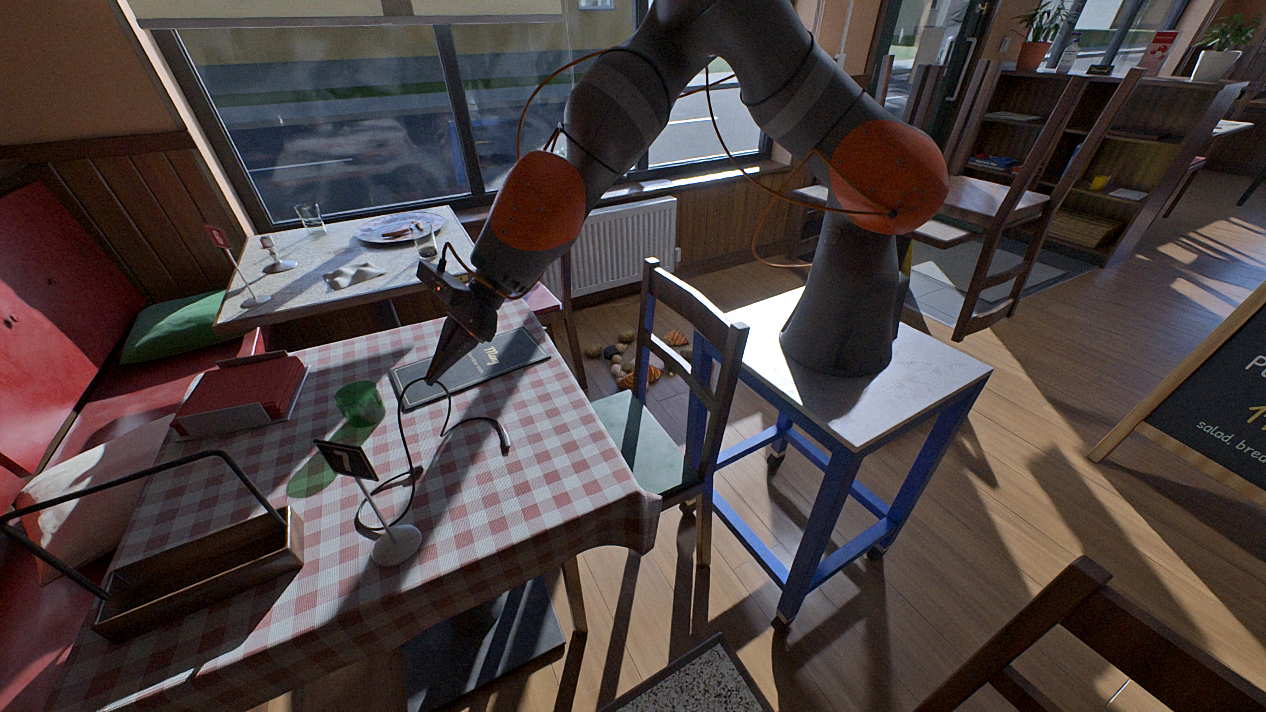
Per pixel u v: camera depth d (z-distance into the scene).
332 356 1.034
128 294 1.634
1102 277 2.910
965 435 1.835
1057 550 1.438
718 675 0.524
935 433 1.089
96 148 1.479
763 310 1.167
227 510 0.710
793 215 3.128
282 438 0.832
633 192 2.458
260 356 0.954
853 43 2.629
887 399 0.891
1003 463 1.718
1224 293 2.726
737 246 3.038
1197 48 4.462
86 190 1.530
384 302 1.613
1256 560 1.403
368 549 0.654
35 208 1.381
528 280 0.687
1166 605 1.300
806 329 0.962
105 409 1.334
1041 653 1.207
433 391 0.924
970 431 1.852
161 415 1.311
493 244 0.651
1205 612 1.284
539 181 0.634
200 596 0.578
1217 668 0.427
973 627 1.260
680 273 2.912
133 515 0.702
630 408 1.300
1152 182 2.886
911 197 0.714
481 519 0.691
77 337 1.339
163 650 0.551
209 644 0.555
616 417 1.271
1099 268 3.012
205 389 0.883
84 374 1.318
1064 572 0.505
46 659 0.807
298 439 0.829
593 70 0.645
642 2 2.156
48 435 1.141
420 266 0.672
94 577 0.927
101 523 0.932
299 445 0.818
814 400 0.891
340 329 2.143
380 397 0.920
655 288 1.149
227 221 1.744
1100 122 1.475
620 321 2.562
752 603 1.320
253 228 1.896
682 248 2.832
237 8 1.451
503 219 0.645
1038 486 1.633
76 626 0.851
